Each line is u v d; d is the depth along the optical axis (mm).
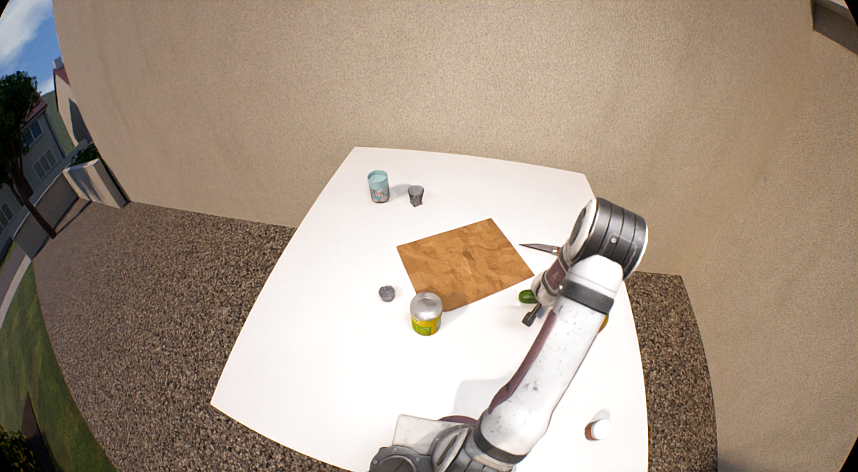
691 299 1460
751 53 415
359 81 1113
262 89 1174
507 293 737
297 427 474
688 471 628
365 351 623
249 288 1635
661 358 1218
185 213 2204
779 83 384
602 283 198
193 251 1846
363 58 1026
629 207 1328
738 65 509
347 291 742
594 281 201
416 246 856
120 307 1342
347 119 1275
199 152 1575
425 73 1048
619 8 633
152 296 1485
